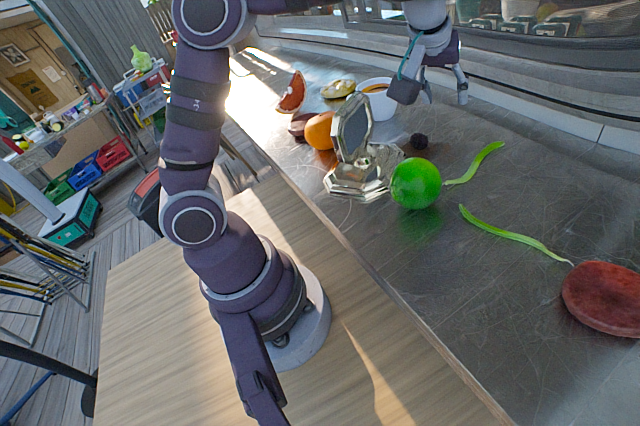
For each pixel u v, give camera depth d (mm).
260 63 1015
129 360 512
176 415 416
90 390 1353
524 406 183
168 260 680
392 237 328
